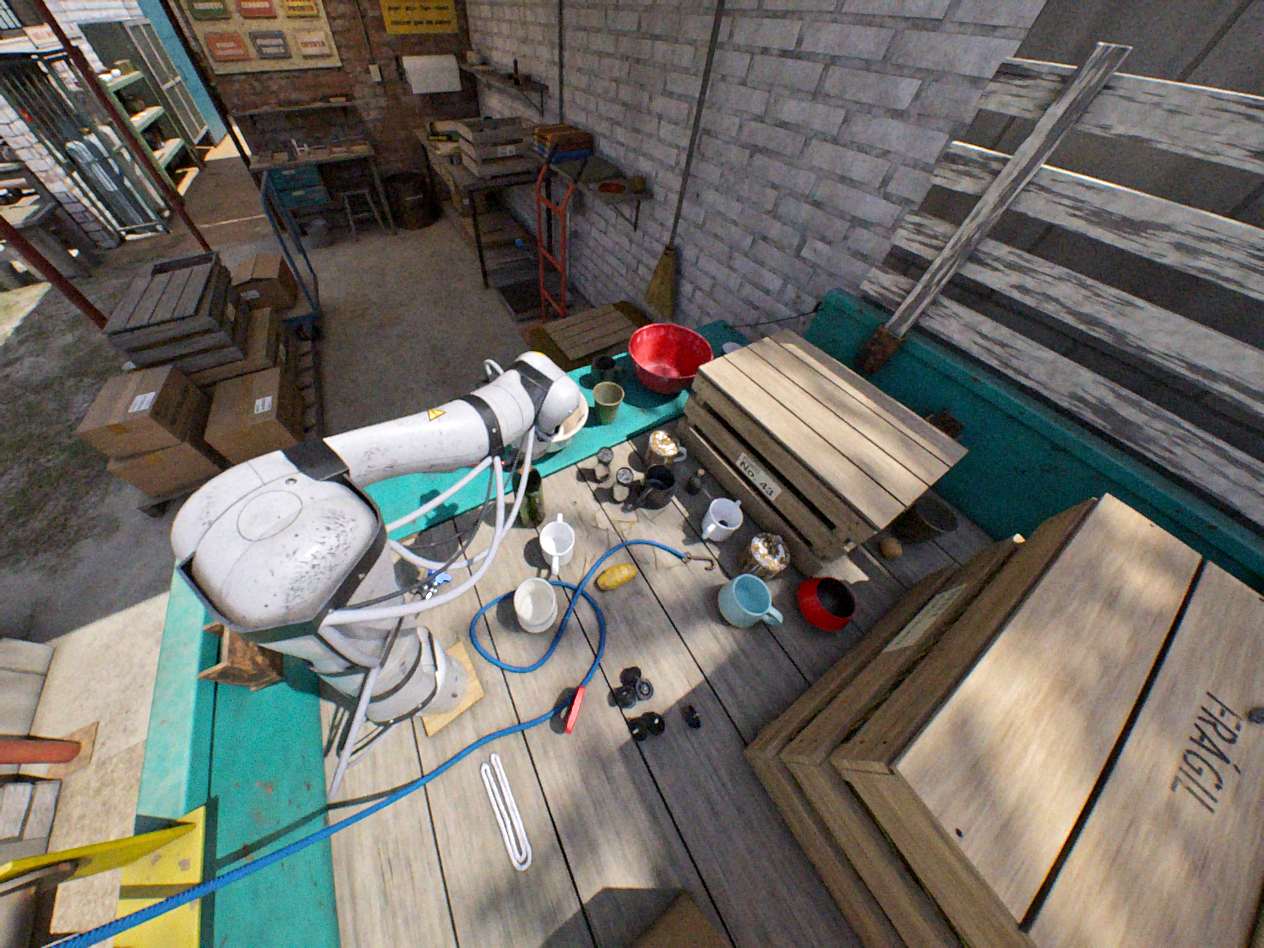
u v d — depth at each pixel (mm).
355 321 2874
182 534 208
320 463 250
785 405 881
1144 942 273
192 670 470
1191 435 636
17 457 1972
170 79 5032
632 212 2198
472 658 783
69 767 1160
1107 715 378
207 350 1829
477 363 2576
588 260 2880
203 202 4484
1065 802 333
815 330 1248
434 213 4316
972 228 803
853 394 912
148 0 5121
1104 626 437
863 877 463
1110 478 745
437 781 653
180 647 486
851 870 504
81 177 3440
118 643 1412
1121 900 290
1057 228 810
